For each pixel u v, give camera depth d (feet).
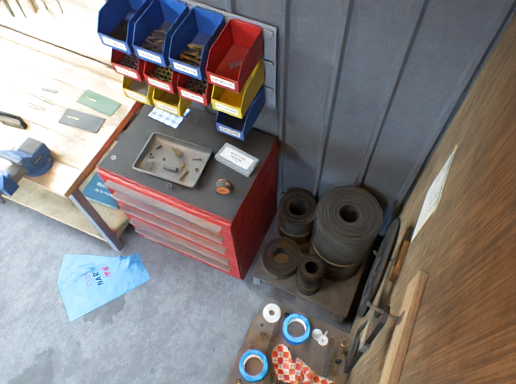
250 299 9.326
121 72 6.631
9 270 9.775
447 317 2.394
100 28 6.094
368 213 7.448
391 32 5.112
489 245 2.161
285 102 6.904
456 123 5.209
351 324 9.040
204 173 7.393
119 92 8.284
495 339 1.670
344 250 7.462
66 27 7.670
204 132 7.805
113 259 9.824
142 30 6.029
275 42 5.898
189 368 8.709
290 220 8.507
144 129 7.861
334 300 8.745
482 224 2.422
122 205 8.509
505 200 2.197
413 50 5.183
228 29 5.885
